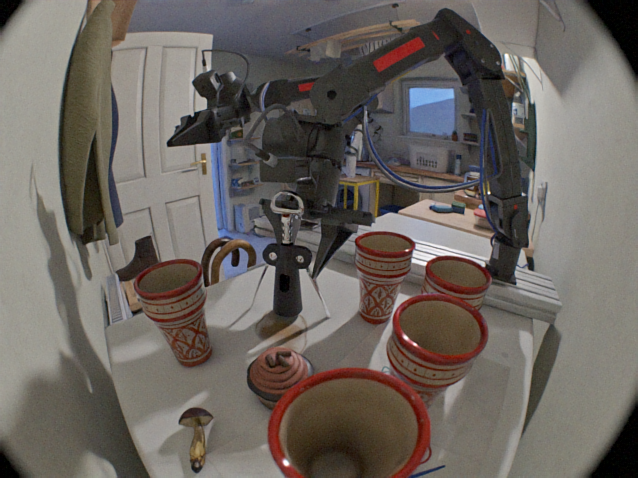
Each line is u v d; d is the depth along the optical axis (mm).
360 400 127
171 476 109
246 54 2550
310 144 310
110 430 175
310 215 329
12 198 110
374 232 335
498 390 175
